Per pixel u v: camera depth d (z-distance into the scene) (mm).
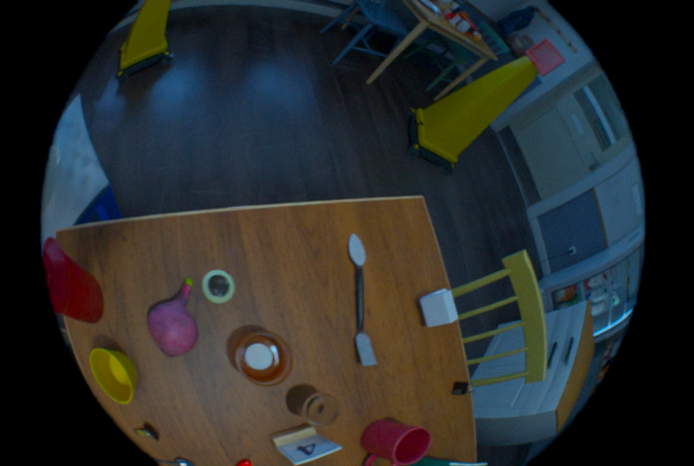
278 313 439
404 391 489
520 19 1874
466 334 1621
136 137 1065
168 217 400
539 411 838
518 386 1148
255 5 1757
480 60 1814
